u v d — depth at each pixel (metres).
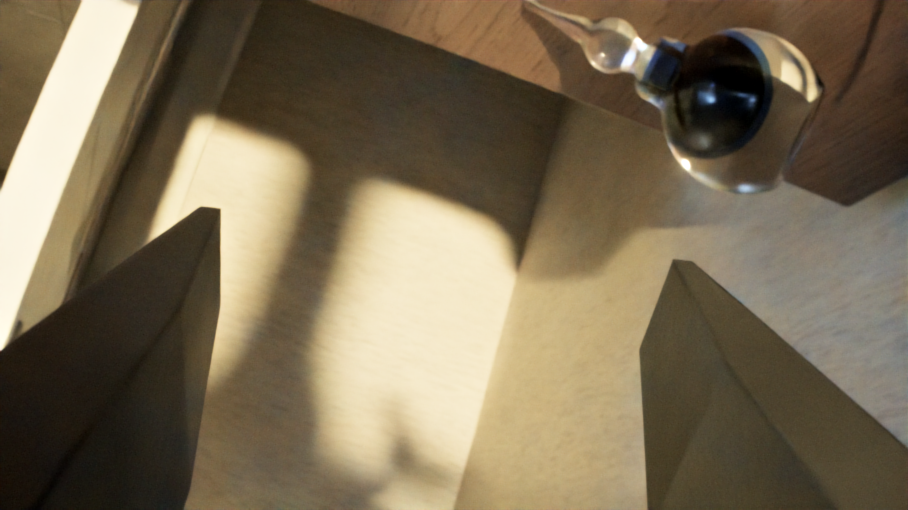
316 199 1.488
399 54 1.570
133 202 1.410
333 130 1.518
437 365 1.473
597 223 1.242
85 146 0.799
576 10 0.542
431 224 1.519
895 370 0.587
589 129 1.413
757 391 0.066
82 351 0.059
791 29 0.503
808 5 0.482
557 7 0.544
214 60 1.485
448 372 1.474
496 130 1.578
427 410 1.455
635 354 0.991
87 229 1.327
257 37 1.523
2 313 0.713
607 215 1.216
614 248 1.153
